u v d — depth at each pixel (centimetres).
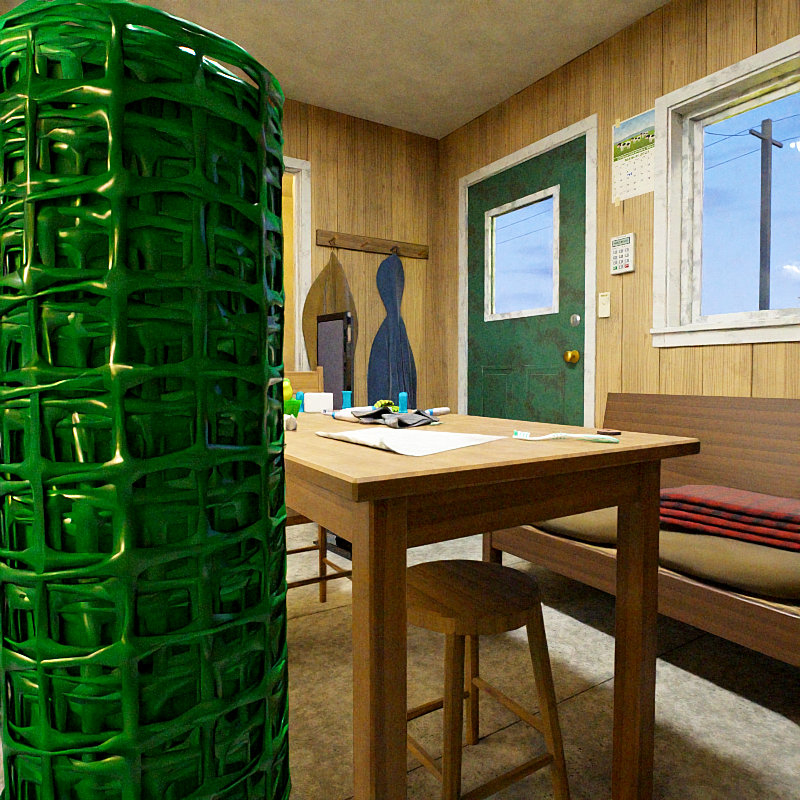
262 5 232.5
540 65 279.0
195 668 25.0
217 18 240.9
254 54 268.9
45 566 23.3
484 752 126.1
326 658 168.5
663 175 232.5
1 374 24.2
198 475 24.8
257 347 27.5
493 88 302.0
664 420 226.0
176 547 24.3
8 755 24.8
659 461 106.6
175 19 23.5
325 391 266.0
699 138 233.0
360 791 76.9
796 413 186.0
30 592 23.9
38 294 22.8
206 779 25.4
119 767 23.7
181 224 24.2
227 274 25.6
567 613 199.8
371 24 245.9
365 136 339.5
